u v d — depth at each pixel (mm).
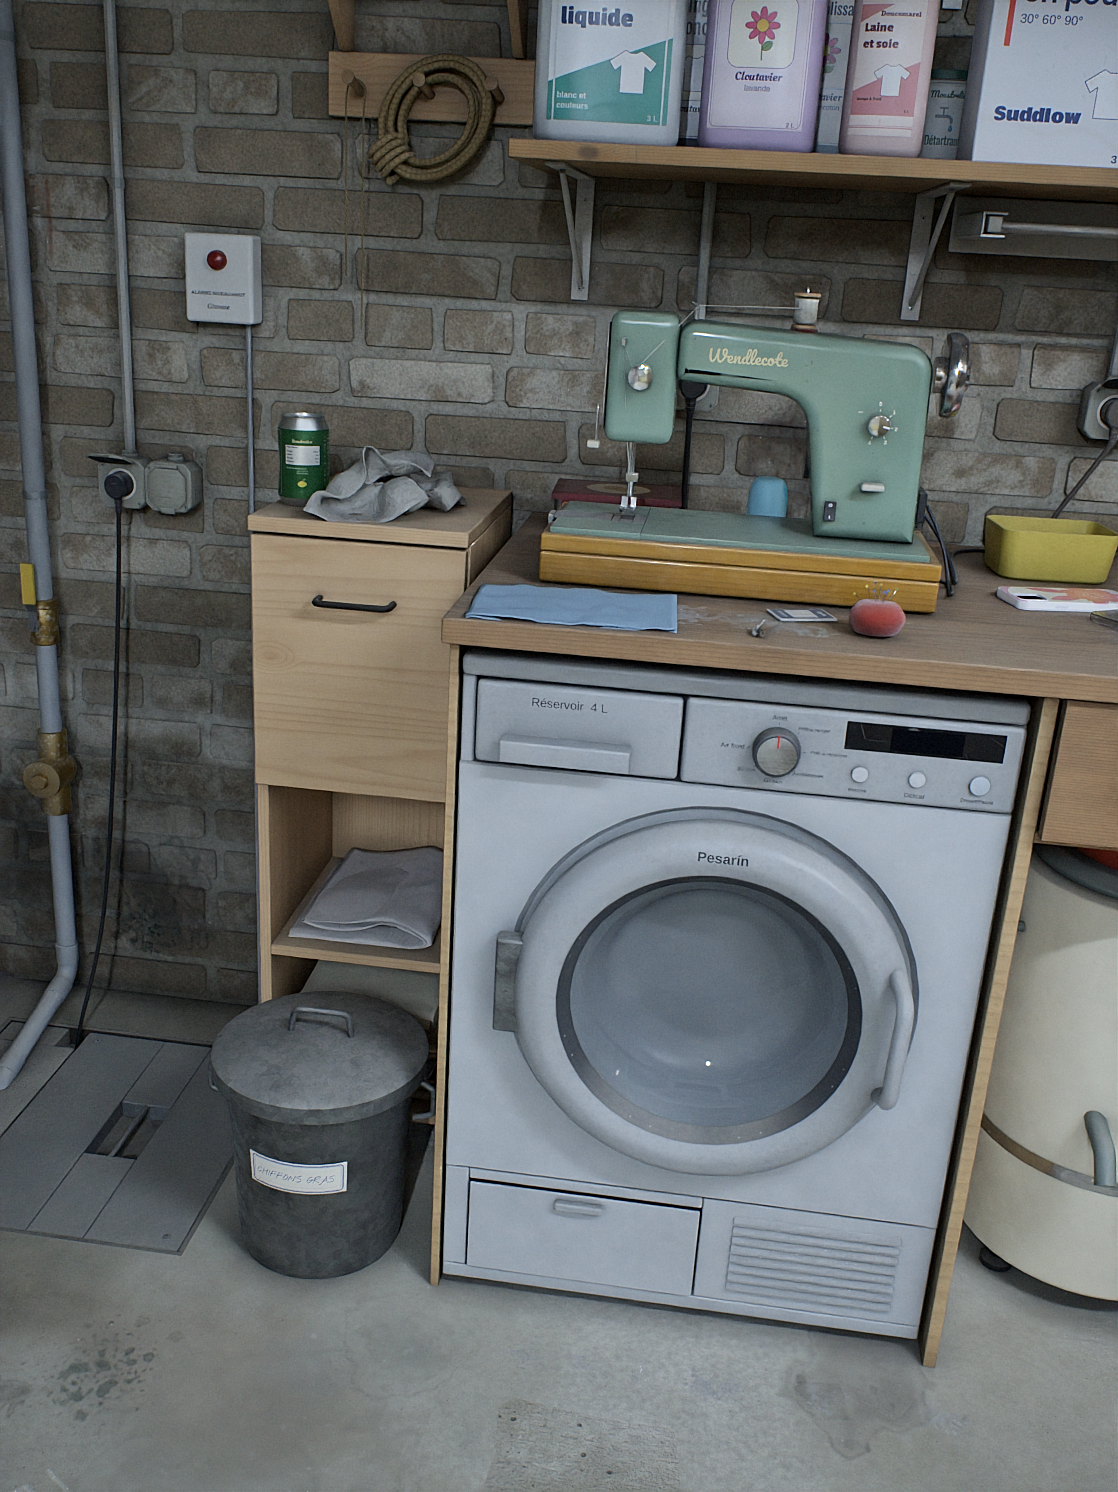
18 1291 1748
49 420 2120
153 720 2262
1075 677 1377
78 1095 2151
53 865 2289
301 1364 1660
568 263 1943
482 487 2063
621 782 1530
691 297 1936
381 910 1998
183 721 2259
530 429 2025
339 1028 1804
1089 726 1402
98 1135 2069
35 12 1930
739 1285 1731
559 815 1553
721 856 1492
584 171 1770
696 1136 1627
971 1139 1597
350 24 1858
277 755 1858
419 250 1968
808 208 1882
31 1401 1587
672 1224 1711
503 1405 1618
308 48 1898
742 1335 1744
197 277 1973
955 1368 1711
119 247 1998
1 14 1866
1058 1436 1619
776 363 1556
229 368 2056
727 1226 1706
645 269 1932
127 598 2202
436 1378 1651
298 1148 1713
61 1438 1541
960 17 1783
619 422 1605
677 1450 1571
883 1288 1702
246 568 2155
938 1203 1652
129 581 2192
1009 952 1515
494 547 1927
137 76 1939
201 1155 2029
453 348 2002
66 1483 1486
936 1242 1695
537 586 1583
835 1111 1576
